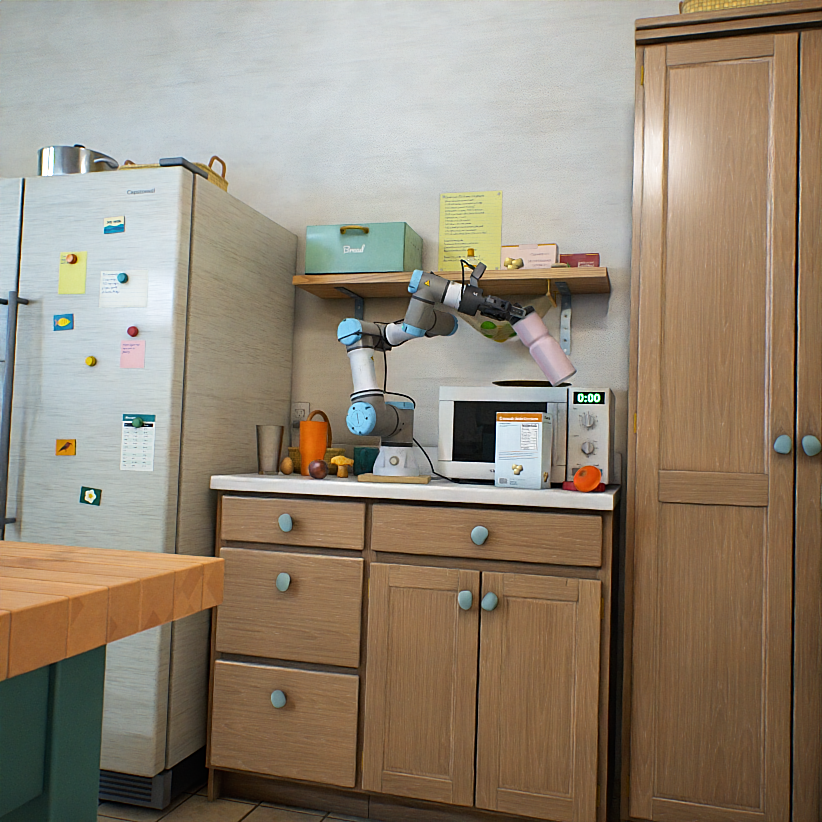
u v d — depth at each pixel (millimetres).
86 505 2224
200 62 3102
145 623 672
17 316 2326
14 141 3327
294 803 2269
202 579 760
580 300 2649
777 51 2039
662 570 2053
